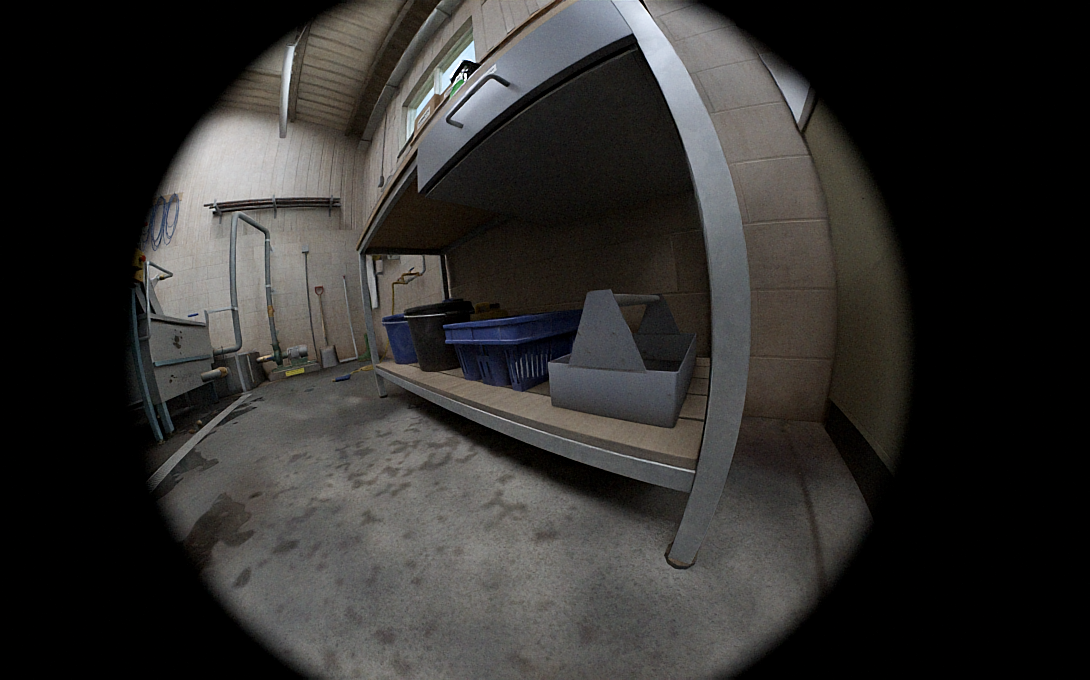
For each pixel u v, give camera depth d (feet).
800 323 1.324
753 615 0.335
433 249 4.624
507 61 0.736
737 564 0.598
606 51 0.472
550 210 2.207
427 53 4.219
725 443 0.601
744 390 0.547
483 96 0.910
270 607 0.399
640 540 0.953
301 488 1.420
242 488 1.197
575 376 1.260
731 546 0.706
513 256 3.635
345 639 0.418
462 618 0.637
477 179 1.478
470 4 2.504
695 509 0.683
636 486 1.378
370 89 6.349
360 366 8.212
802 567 0.381
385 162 7.288
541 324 1.723
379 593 0.706
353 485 1.571
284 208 7.444
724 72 0.950
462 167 1.292
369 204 9.324
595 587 0.747
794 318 1.361
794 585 0.335
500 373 1.923
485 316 3.389
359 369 7.164
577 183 1.651
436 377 2.480
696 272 1.970
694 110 0.420
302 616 0.441
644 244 2.276
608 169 1.419
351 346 10.865
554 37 0.538
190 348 2.898
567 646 0.489
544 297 3.391
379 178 7.425
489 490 1.561
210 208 4.309
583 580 0.797
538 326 1.699
